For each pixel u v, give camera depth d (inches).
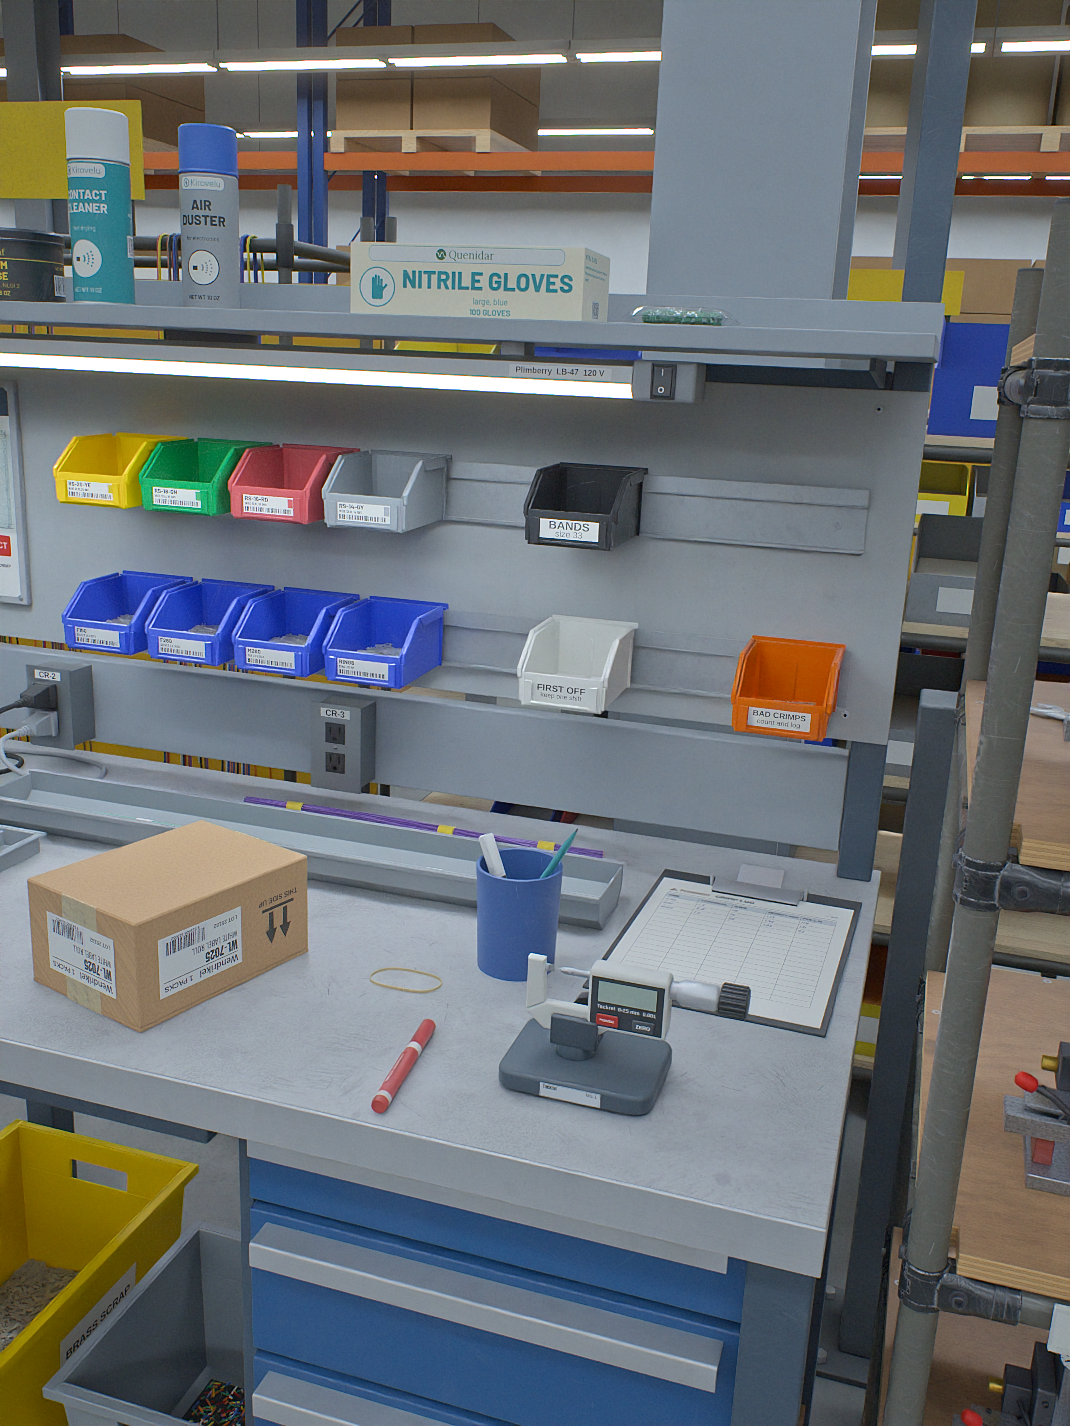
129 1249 63.87
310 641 58.09
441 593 61.21
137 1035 42.62
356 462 58.27
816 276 65.28
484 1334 42.44
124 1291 64.18
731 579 56.79
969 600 90.44
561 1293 41.08
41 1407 58.80
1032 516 29.48
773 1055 43.19
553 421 57.51
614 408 56.53
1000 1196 37.21
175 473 60.89
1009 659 30.41
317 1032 43.33
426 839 57.20
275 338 119.06
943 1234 34.66
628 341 44.67
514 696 61.36
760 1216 34.96
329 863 54.55
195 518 64.31
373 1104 38.78
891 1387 36.45
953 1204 34.55
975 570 98.42
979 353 99.57
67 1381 54.90
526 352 47.26
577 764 61.57
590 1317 40.39
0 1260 70.10
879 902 101.58
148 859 47.00
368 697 64.14
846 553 55.00
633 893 55.99
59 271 56.96
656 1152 37.54
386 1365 44.07
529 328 45.62
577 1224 38.82
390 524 55.24
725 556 56.62
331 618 60.22
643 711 59.56
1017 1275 34.34
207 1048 42.03
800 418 54.22
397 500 55.02
